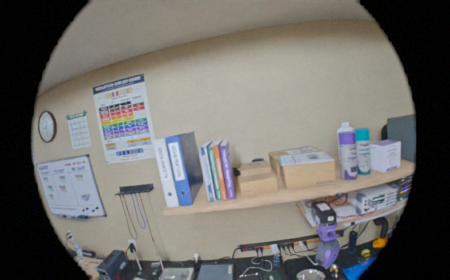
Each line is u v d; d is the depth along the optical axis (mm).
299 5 825
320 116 1083
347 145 621
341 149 645
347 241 1178
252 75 1087
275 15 912
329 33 1007
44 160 1324
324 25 1003
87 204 1317
